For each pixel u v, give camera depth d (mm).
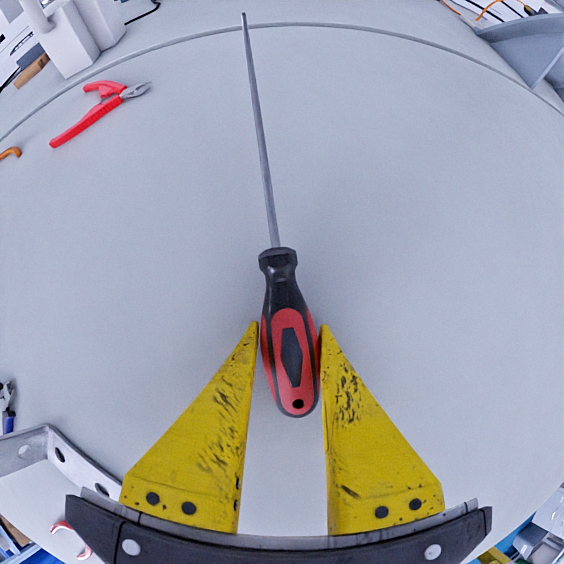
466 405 137
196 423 81
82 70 209
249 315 149
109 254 156
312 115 175
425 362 144
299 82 183
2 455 65
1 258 156
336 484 66
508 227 161
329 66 189
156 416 137
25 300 149
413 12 247
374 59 195
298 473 132
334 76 186
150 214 160
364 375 143
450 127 178
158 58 198
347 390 97
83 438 131
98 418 135
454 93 190
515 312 148
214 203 161
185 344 146
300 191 163
